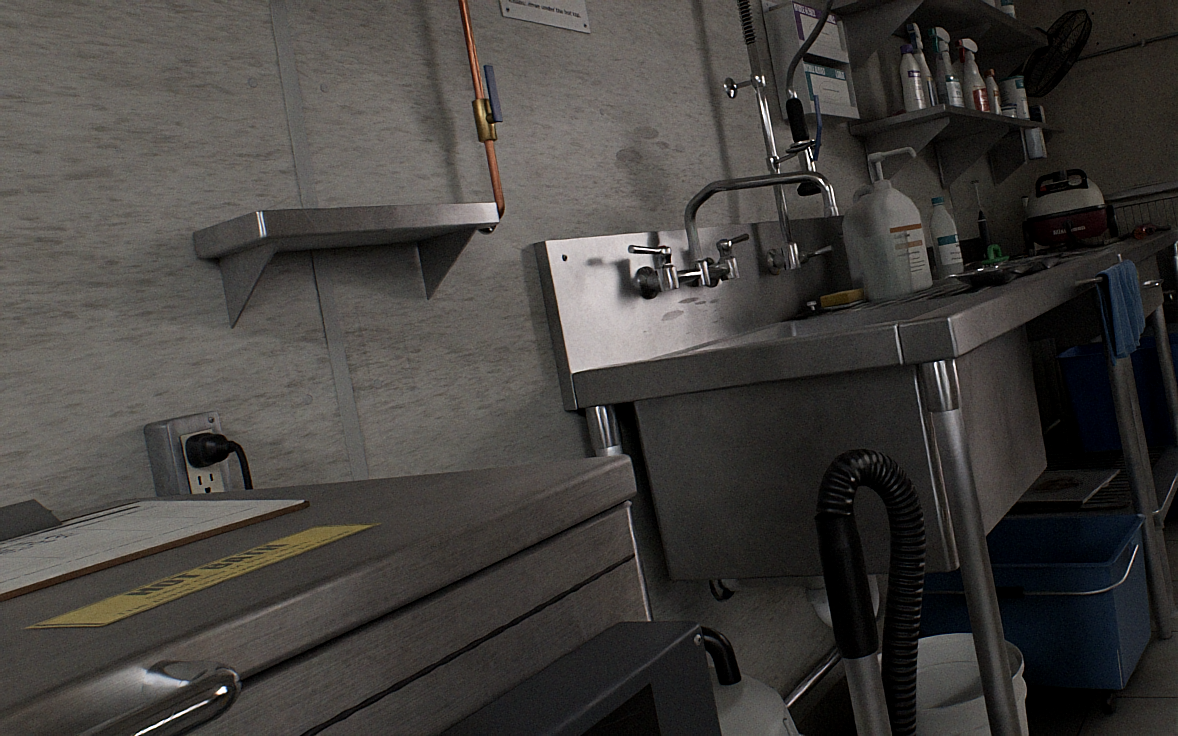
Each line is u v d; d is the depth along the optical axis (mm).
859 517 1395
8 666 371
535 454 1466
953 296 1890
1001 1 3723
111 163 988
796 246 2115
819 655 2097
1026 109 3564
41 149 930
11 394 877
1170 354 3034
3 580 537
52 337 913
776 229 2177
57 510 894
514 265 1490
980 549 1277
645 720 504
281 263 1151
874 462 1019
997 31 3372
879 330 1297
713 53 2111
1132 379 2431
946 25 3128
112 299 969
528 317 1498
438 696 468
